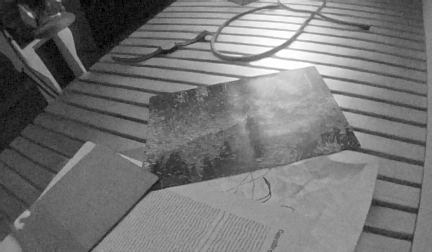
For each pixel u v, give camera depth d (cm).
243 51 66.2
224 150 46.7
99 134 55.4
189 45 72.7
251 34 71.3
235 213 38.8
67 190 46.1
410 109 45.5
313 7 77.2
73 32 270.5
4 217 46.2
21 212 44.9
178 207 41.0
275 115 50.2
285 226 36.2
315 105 50.2
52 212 43.3
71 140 55.9
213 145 47.9
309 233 34.8
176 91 60.1
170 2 324.8
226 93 56.6
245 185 41.7
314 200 37.9
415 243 28.8
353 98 49.8
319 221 35.7
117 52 78.4
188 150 48.1
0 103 227.8
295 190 39.6
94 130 56.5
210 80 60.6
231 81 58.8
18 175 53.5
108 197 43.8
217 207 39.9
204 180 43.4
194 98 57.3
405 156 39.5
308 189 39.3
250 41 68.9
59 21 45.0
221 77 60.7
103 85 69.4
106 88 66.3
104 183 45.9
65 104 67.5
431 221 24.3
